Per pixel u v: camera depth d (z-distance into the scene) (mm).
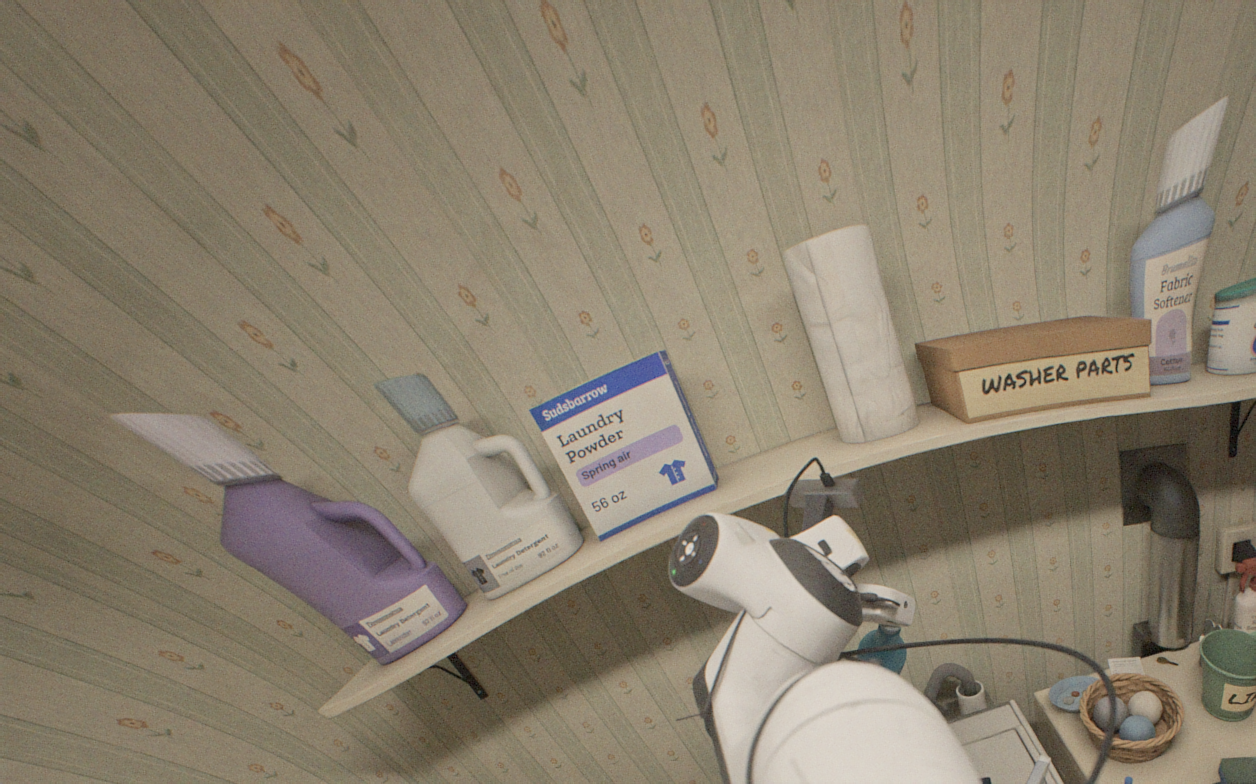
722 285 610
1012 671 1273
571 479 632
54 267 546
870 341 583
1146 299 613
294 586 605
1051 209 618
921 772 226
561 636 950
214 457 534
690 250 576
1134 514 1028
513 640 922
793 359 713
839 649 486
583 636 965
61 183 520
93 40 484
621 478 656
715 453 798
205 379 588
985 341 591
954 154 567
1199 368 760
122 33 482
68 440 617
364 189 518
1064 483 962
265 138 504
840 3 499
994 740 1127
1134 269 599
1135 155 605
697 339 655
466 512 603
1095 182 610
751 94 513
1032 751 1088
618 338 625
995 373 612
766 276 614
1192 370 755
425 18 477
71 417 606
